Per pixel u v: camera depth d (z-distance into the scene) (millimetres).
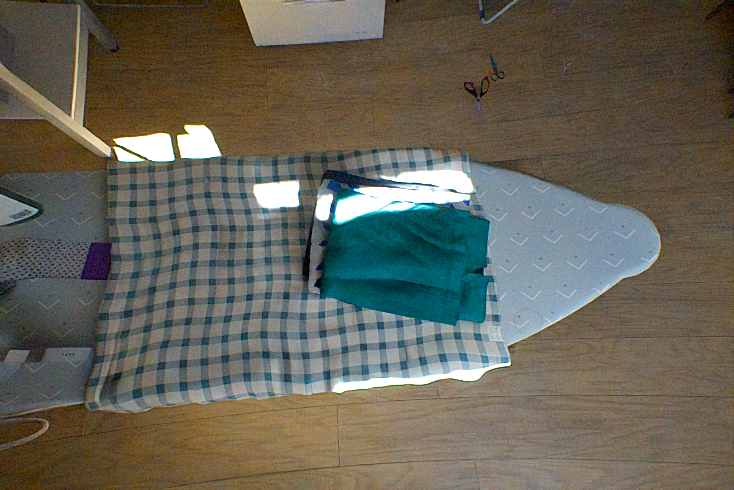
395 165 763
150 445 1453
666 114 1767
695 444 1432
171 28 1950
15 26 1659
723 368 1494
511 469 1410
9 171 1755
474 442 1431
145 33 1942
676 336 1523
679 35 1866
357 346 670
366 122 1801
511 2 1814
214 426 1462
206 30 1946
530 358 1504
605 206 737
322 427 1451
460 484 1399
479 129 1776
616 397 1468
